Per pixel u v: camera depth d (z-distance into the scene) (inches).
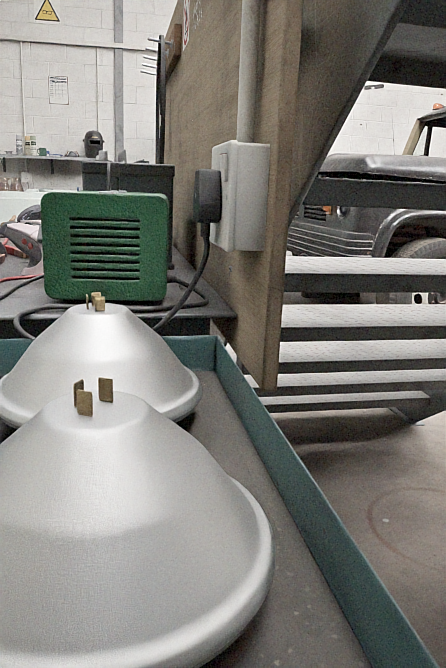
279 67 20.24
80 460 8.64
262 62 22.55
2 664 7.34
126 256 27.82
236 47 27.31
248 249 22.66
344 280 43.20
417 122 207.24
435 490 78.14
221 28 31.05
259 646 9.42
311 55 26.27
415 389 82.30
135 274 28.11
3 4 229.04
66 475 8.51
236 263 28.08
